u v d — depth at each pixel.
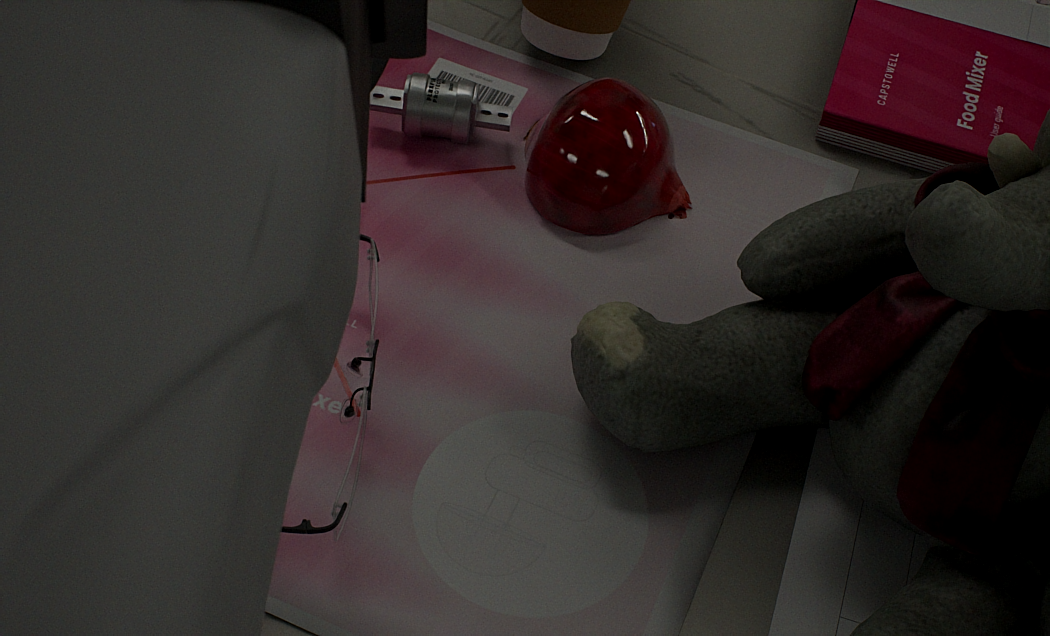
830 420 0.569
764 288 0.585
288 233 0.113
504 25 0.750
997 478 0.510
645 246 0.664
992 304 0.462
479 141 0.696
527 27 0.718
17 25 0.111
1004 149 0.482
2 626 0.104
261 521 0.133
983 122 0.701
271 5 0.114
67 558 0.106
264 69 0.113
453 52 0.734
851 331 0.541
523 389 0.610
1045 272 0.459
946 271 0.443
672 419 0.566
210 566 0.111
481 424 0.598
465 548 0.562
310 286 0.120
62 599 0.105
